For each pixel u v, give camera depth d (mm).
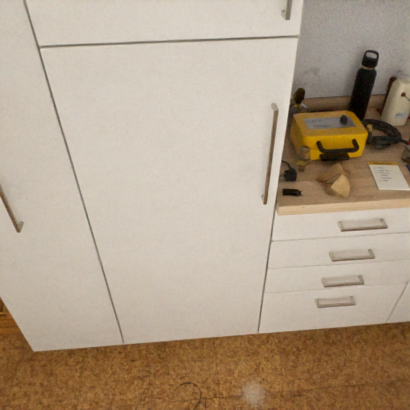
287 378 1705
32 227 1219
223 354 1791
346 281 1542
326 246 1393
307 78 1586
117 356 1790
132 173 1113
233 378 1708
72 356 1792
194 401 1636
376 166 1349
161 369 1742
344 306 1660
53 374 1729
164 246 1326
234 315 1639
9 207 1111
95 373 1731
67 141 1029
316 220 1301
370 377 1702
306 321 1715
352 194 1247
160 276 1430
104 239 1280
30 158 1054
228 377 1711
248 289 1527
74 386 1689
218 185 1168
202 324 1665
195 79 944
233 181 1162
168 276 1434
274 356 1781
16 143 1020
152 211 1216
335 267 1478
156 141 1050
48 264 1337
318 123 1377
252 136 1064
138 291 1478
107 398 1650
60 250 1297
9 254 1290
